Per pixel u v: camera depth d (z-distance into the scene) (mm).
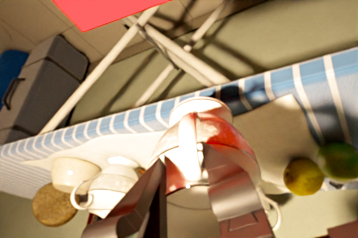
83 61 1563
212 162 152
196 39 861
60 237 1095
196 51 1190
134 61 1429
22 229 1259
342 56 267
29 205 1321
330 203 646
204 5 1240
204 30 862
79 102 1539
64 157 539
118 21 1374
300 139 376
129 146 464
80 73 1530
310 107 312
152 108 386
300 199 685
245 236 103
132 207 145
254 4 1118
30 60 1461
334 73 265
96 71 735
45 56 1375
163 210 171
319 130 353
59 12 1367
